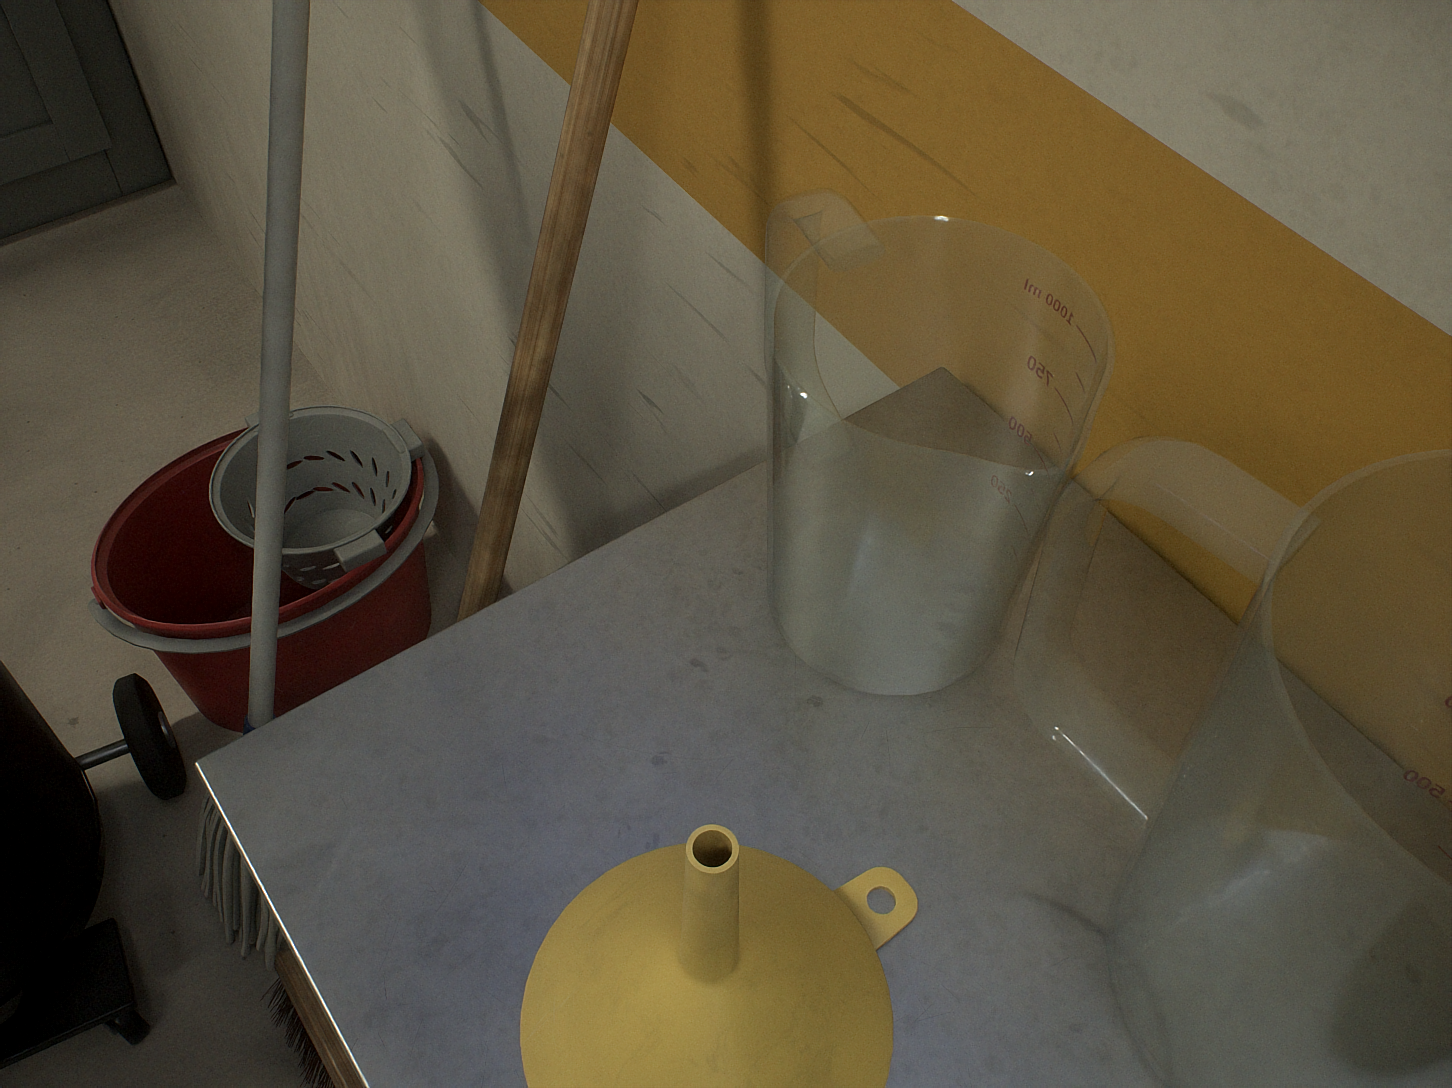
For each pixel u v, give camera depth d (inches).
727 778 19.61
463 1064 17.03
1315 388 18.61
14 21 77.37
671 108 29.99
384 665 20.68
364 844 18.85
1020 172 21.54
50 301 82.92
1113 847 19.06
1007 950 18.10
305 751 19.74
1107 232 20.55
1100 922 18.37
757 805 19.35
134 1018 54.09
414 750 19.78
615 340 38.91
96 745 64.01
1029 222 21.90
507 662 20.76
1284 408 19.23
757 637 21.15
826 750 19.93
